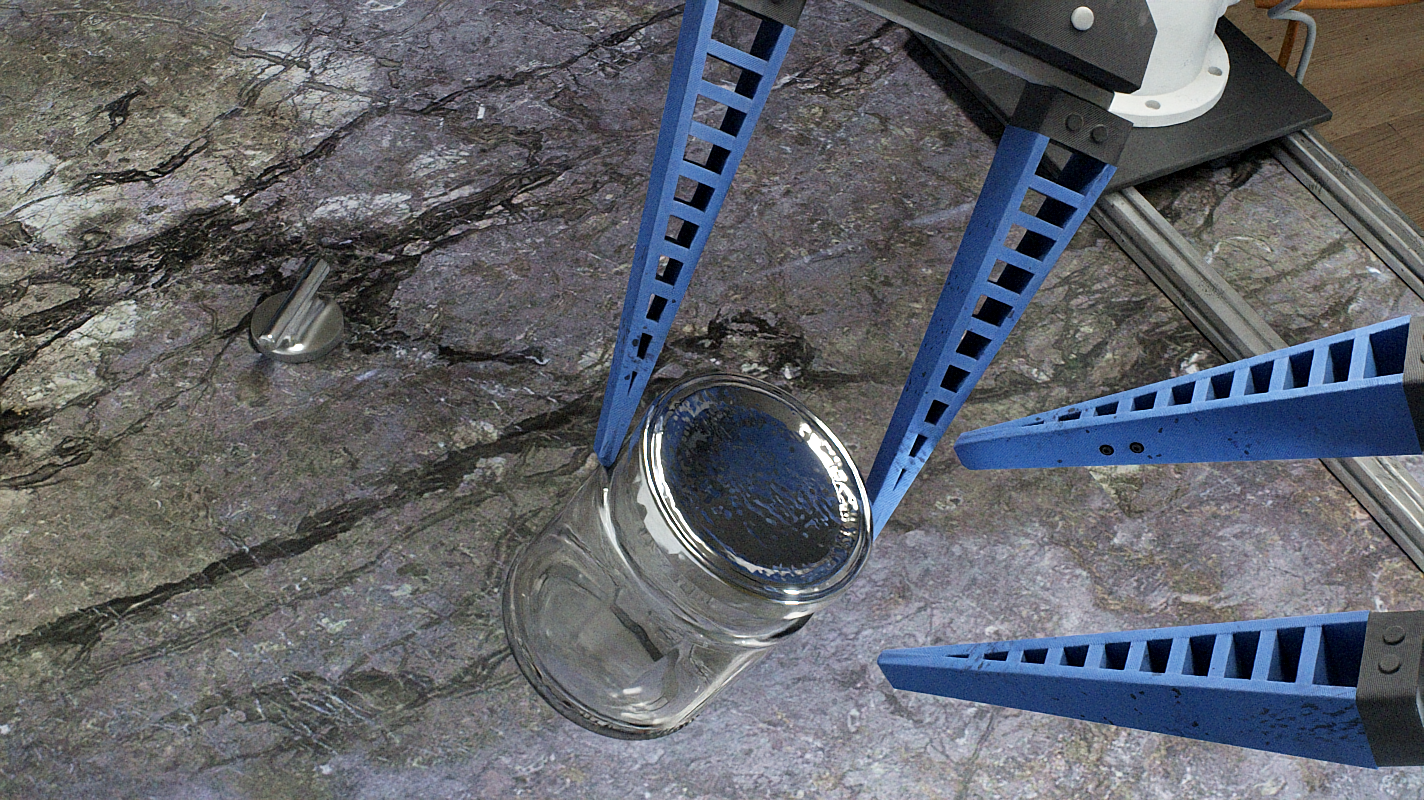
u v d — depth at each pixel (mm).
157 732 781
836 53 1116
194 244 979
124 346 928
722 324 960
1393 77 2487
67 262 965
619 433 478
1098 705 411
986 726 806
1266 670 383
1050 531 881
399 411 909
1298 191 1058
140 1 1120
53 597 823
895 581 857
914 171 1048
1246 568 872
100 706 787
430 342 940
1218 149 1036
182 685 797
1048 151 1025
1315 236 1033
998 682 424
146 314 943
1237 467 914
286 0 1126
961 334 487
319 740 783
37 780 761
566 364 935
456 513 869
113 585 830
